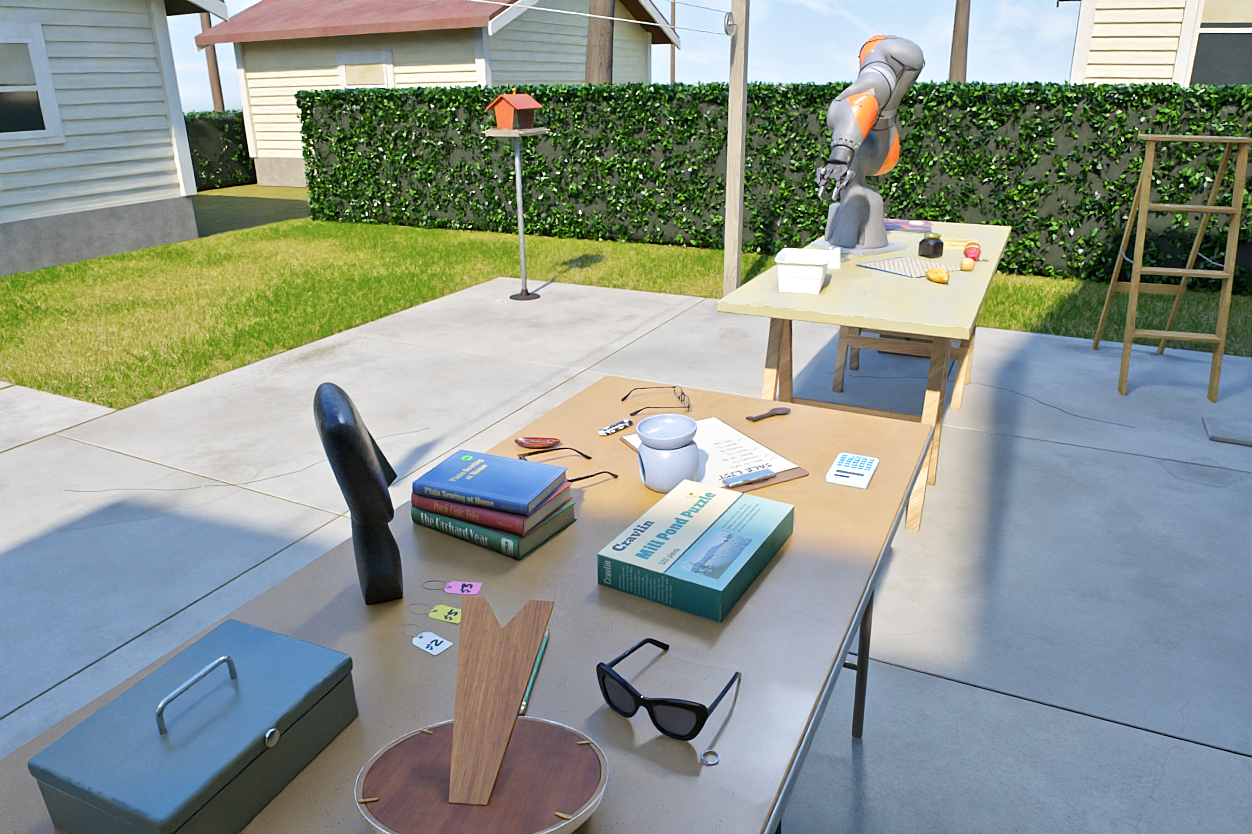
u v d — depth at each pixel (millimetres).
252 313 5543
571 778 762
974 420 3706
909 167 6567
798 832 1668
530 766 785
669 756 877
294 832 787
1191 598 2401
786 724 919
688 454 1414
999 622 2314
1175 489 3053
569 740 856
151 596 2471
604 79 9401
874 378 4247
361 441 1021
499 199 8347
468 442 3536
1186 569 2546
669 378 4277
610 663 961
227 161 13076
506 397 4042
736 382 4210
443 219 8754
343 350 4797
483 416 3813
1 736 1919
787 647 1046
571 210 8024
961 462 3299
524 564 1236
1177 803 1707
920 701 2022
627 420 1739
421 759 788
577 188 7898
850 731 1932
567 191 8000
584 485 1478
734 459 1563
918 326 2405
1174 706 1981
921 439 1651
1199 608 2354
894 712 1988
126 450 3490
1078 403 3889
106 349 4755
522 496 1256
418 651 1046
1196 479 3128
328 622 1104
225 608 2414
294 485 3167
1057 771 1801
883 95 2881
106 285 6430
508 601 1147
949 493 3051
